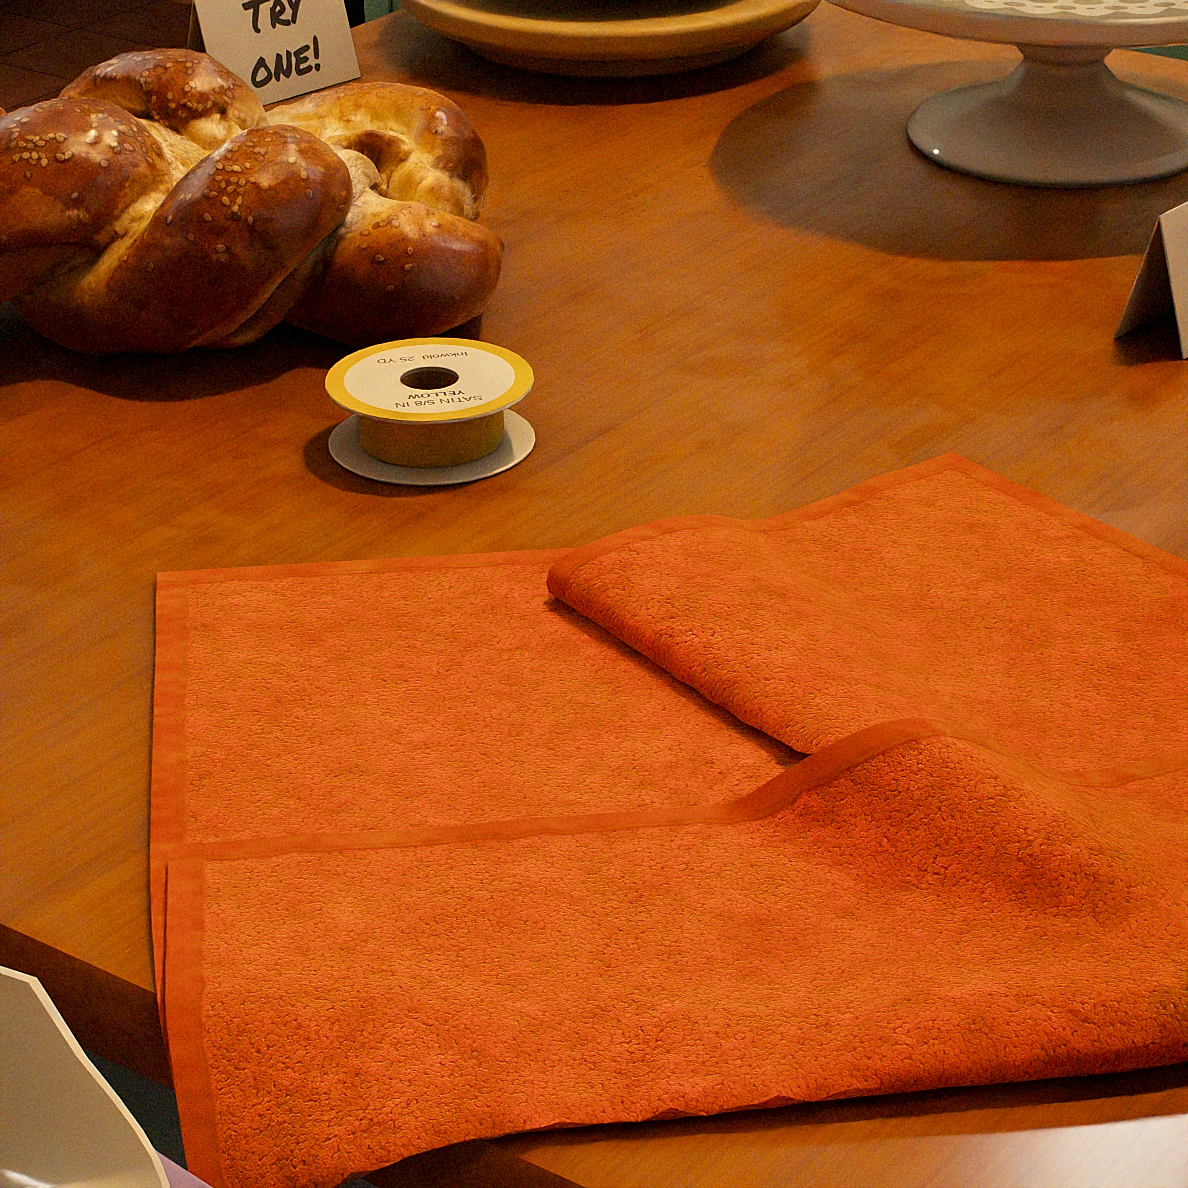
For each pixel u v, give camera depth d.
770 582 0.776
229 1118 0.612
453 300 0.935
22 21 3.832
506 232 1.034
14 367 0.936
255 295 0.913
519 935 0.650
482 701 0.744
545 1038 0.614
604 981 0.633
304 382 0.923
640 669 0.757
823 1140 0.594
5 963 0.668
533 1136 0.596
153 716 0.744
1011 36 0.995
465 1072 0.606
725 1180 0.584
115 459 0.876
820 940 0.645
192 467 0.871
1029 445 0.877
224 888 0.667
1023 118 1.085
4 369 0.935
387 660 0.762
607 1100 0.596
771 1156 0.590
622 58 1.151
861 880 0.666
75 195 0.915
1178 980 0.616
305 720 0.737
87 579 0.809
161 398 0.914
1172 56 2.348
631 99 1.157
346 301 0.929
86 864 0.685
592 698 0.745
